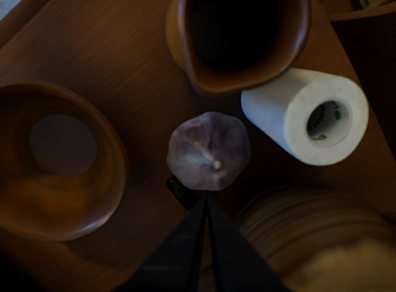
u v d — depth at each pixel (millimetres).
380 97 318
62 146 176
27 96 140
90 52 168
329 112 138
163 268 87
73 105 152
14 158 166
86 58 169
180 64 136
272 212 163
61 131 173
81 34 164
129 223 216
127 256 228
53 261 222
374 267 126
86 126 173
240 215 207
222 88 100
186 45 92
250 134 200
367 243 131
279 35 109
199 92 100
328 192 168
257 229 160
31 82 123
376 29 246
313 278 127
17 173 168
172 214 218
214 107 190
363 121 123
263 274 83
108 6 160
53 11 157
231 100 189
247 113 179
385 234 140
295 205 159
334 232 138
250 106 166
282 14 106
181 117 190
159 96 183
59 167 181
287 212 157
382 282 126
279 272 136
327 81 114
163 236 225
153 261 90
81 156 180
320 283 126
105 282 236
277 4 106
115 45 168
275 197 179
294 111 117
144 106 184
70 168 182
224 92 100
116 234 219
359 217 146
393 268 128
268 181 217
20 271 223
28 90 127
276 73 99
